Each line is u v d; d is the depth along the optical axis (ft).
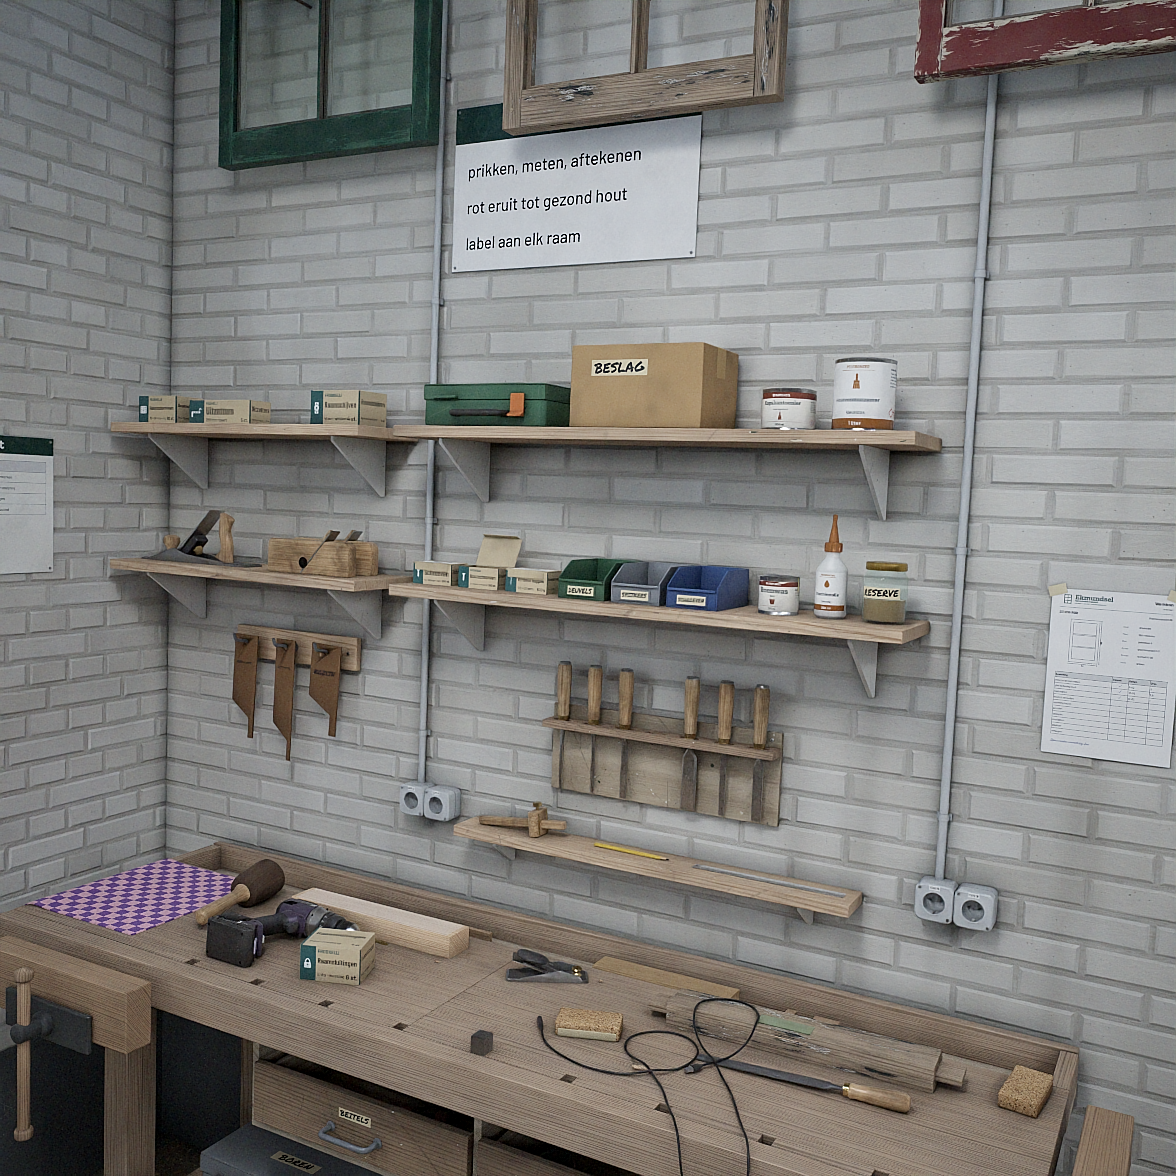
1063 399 6.745
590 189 8.099
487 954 7.843
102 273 9.452
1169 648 6.545
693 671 7.938
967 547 7.042
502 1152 6.574
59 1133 9.705
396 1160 6.941
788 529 7.571
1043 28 6.322
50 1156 9.644
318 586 8.522
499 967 7.637
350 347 9.177
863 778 7.426
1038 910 6.964
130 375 9.764
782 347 7.524
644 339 7.977
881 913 7.412
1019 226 6.808
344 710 9.407
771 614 7.123
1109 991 6.798
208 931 7.586
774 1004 7.622
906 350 7.162
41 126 8.884
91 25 9.200
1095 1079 6.870
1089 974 6.848
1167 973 6.653
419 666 9.030
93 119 9.279
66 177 9.092
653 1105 5.986
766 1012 6.800
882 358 6.722
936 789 7.210
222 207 9.733
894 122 7.116
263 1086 7.424
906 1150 5.665
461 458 8.293
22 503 8.958
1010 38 6.403
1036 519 6.859
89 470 9.479
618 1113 5.894
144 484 9.990
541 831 8.345
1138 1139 6.778
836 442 6.653
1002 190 6.844
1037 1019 6.997
